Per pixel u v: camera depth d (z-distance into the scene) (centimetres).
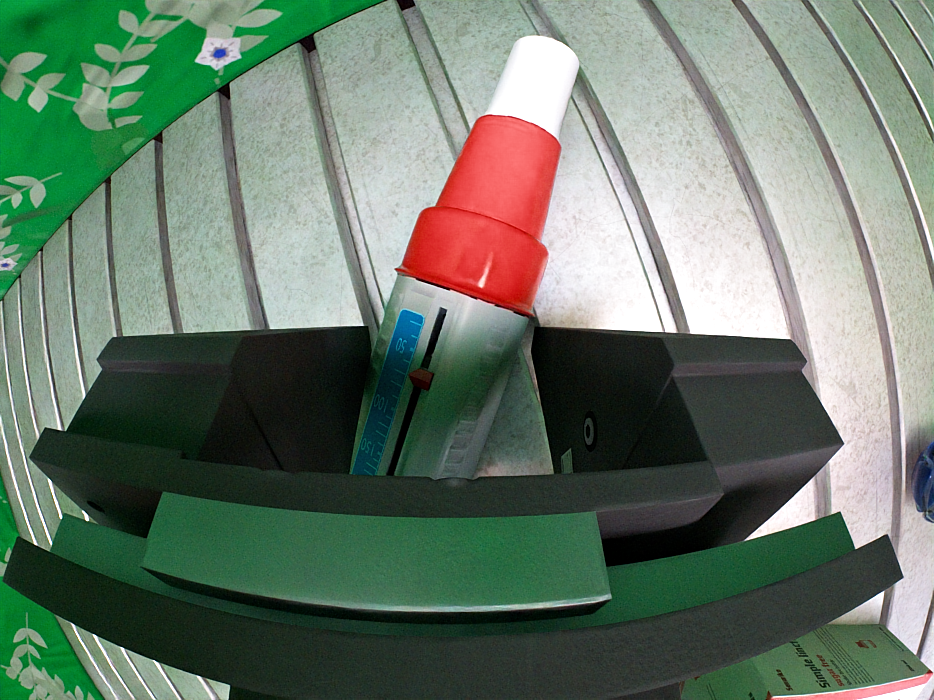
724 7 14.1
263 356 5.8
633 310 15.4
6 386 24.0
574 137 15.7
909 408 12.8
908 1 10.7
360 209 17.2
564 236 15.8
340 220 17.6
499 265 11.8
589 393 8.4
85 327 20.8
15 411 24.0
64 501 22.1
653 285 16.4
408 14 18.1
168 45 13.9
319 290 17.5
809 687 8.8
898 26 11.4
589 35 15.4
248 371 5.3
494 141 12.1
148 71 14.7
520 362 16.2
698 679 13.6
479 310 11.9
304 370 7.7
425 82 16.7
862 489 13.3
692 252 15.0
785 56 13.7
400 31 16.9
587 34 15.4
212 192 18.6
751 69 14.1
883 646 10.2
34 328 22.4
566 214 15.8
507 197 12.0
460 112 16.6
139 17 11.3
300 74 17.8
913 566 12.2
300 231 17.7
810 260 14.0
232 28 15.0
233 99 18.5
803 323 14.2
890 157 12.7
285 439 6.6
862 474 13.4
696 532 5.4
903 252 12.8
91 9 9.1
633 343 6.3
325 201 17.5
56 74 10.9
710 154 14.7
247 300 18.3
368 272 18.4
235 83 18.5
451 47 16.5
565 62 12.3
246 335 5.5
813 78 13.4
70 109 13.5
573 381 9.6
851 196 13.5
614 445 6.9
